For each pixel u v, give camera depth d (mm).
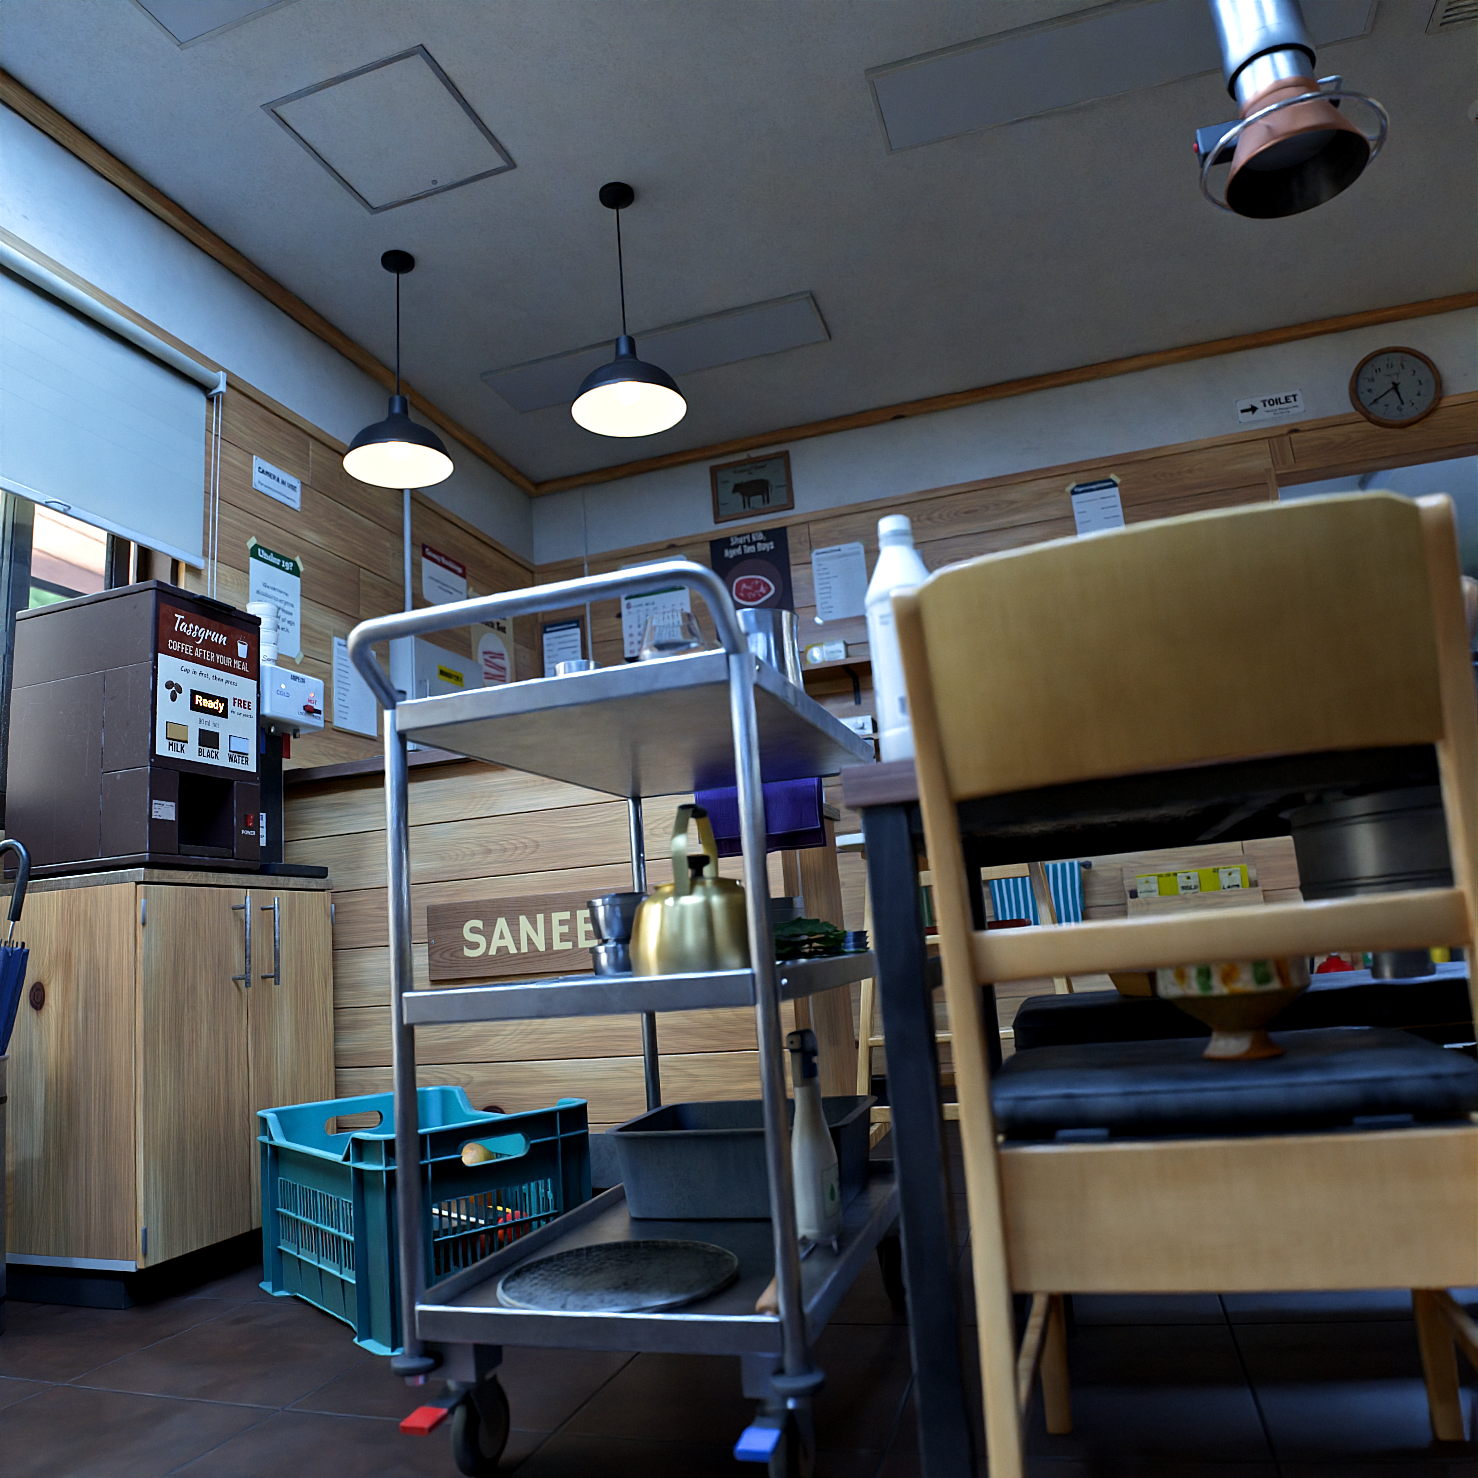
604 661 4536
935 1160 959
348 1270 1694
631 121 2677
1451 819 796
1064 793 982
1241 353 3951
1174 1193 841
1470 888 774
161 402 2712
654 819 2313
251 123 2556
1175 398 4000
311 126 2588
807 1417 1067
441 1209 1657
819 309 3580
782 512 4403
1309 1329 1362
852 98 2656
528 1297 1174
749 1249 1340
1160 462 3978
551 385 3886
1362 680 783
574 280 3314
